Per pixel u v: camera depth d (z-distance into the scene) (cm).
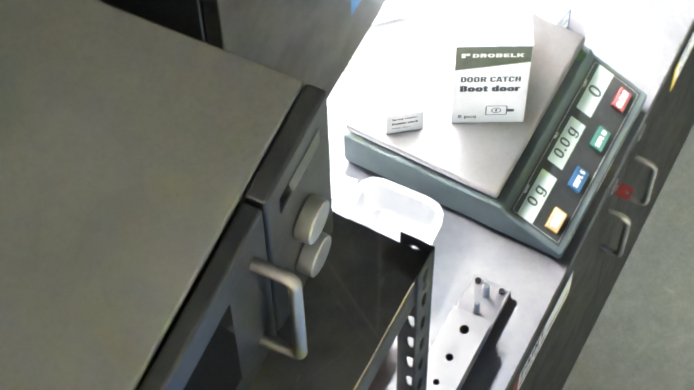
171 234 149.1
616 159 278.5
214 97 154.4
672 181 383.5
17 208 150.4
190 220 149.6
